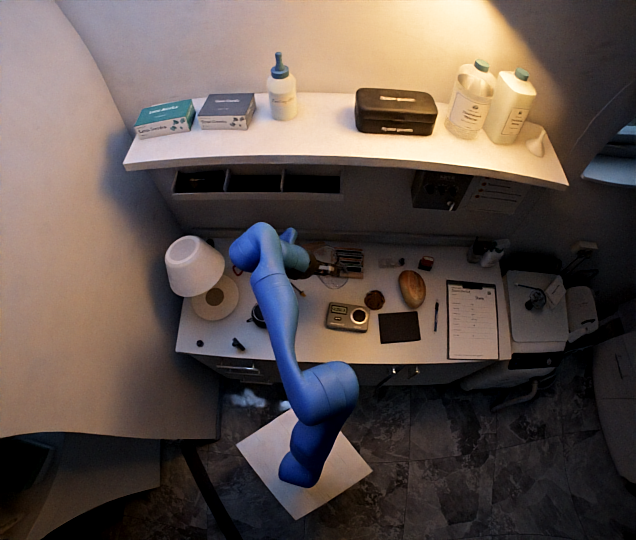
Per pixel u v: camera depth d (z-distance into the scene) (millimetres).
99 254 836
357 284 1377
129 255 1010
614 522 1616
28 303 539
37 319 566
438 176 967
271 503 1758
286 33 652
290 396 555
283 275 659
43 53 518
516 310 1422
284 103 717
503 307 1325
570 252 1437
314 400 522
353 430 1958
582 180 964
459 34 601
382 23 612
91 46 614
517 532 1590
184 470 1829
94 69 657
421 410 1996
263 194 1065
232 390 2063
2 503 915
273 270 653
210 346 1277
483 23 559
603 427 1811
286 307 617
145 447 1684
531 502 1657
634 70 611
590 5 514
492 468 1790
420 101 699
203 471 1831
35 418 534
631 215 1093
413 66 715
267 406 2023
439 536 1614
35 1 513
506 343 1261
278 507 1747
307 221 1360
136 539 1596
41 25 517
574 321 1519
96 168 776
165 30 608
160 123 726
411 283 1290
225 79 772
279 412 2008
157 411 1169
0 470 897
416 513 1701
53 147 577
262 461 1097
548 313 1408
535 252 1469
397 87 781
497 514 1643
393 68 729
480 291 1353
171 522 1656
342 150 726
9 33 473
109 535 1602
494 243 1239
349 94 810
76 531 1613
